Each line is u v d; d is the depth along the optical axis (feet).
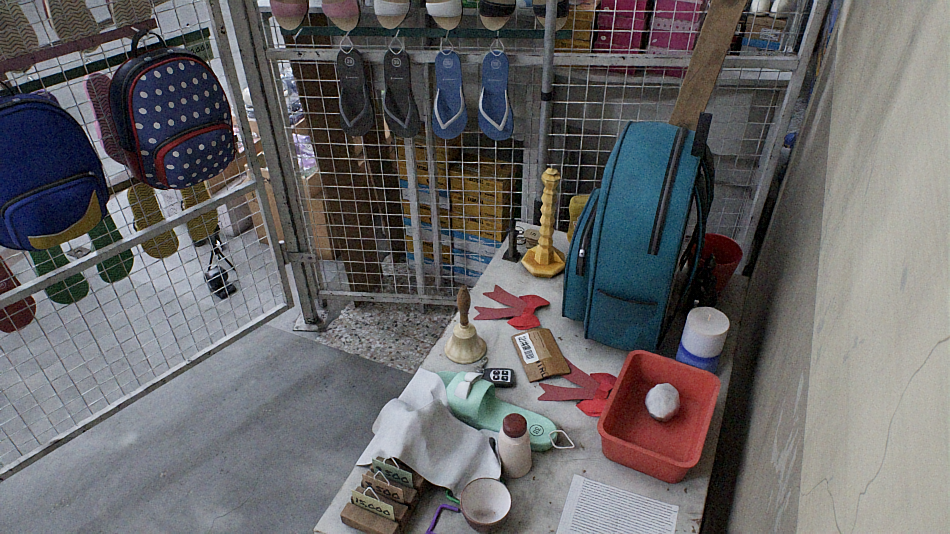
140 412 7.146
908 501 1.227
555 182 4.451
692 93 4.349
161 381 6.878
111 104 5.214
